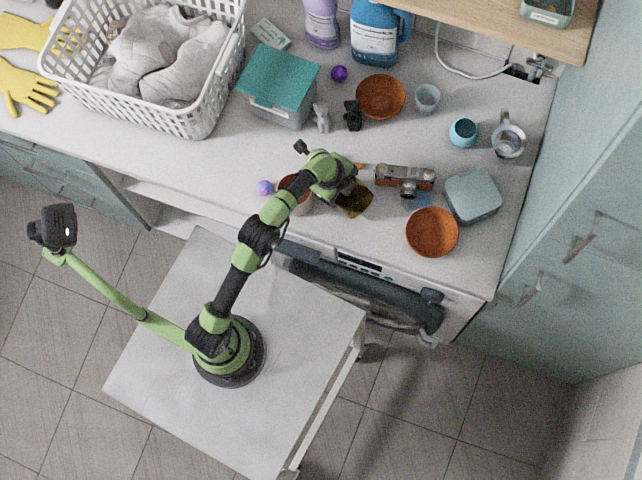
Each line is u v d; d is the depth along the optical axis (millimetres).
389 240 1656
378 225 1667
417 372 2455
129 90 1678
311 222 1679
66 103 1811
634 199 937
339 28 1749
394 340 2490
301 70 1630
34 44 1852
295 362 1747
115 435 2457
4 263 2660
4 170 2515
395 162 1707
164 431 2452
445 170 1694
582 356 1896
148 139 1765
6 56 1868
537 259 1314
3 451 2462
